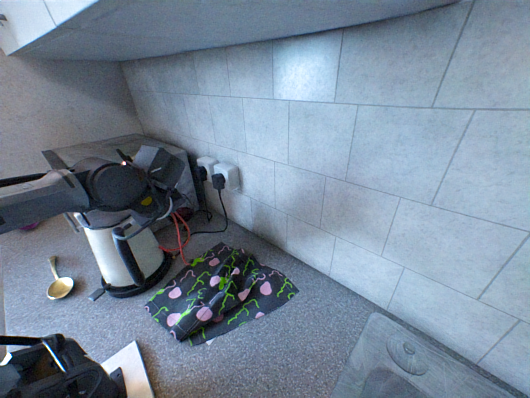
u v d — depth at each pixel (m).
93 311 0.560
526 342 0.367
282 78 0.459
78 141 0.973
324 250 0.584
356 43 0.347
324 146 0.458
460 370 0.426
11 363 0.305
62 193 0.257
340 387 0.404
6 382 0.268
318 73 0.405
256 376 0.426
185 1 0.183
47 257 0.737
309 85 0.426
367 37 0.335
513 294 0.349
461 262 0.376
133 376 0.428
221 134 0.682
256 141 0.590
